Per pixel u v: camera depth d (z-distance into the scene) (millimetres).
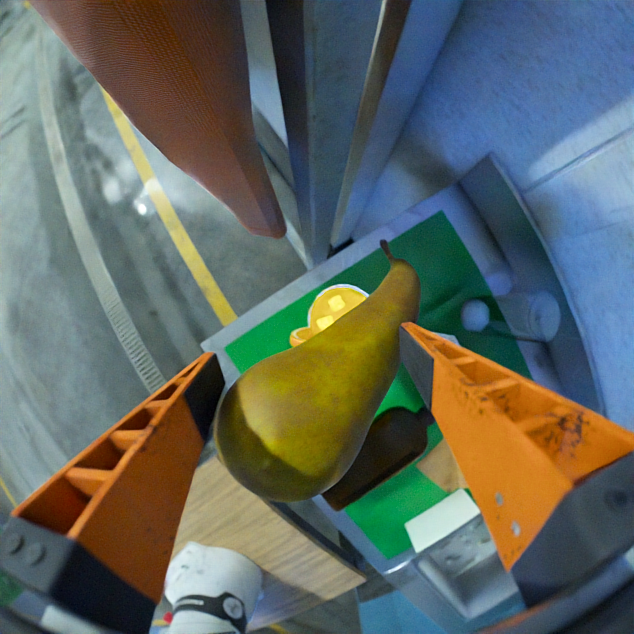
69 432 1321
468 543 596
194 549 399
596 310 288
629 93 104
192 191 1294
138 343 1311
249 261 1307
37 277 1293
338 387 101
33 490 1331
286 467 88
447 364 73
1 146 1251
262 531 408
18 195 1272
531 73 184
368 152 477
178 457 70
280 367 104
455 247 416
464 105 303
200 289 1308
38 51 1217
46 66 1231
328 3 68
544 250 323
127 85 83
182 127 114
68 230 1289
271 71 546
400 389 420
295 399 95
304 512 1344
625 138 137
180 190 1293
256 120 1012
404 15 177
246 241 1305
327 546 432
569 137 198
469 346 418
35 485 1330
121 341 1309
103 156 1279
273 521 408
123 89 85
